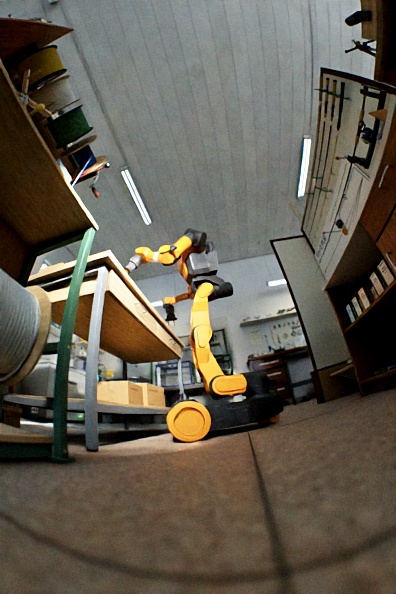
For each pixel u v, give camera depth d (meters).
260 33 1.308
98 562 0.062
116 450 0.626
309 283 2.172
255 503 0.175
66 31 0.411
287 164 3.093
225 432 1.069
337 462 0.230
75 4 0.640
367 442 0.258
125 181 3.104
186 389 3.360
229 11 1.056
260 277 4.836
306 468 0.252
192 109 2.262
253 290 4.699
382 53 0.232
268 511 0.148
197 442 0.803
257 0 0.879
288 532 0.099
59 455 0.364
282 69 1.737
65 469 0.307
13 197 0.578
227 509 0.171
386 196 0.592
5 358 0.393
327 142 1.385
